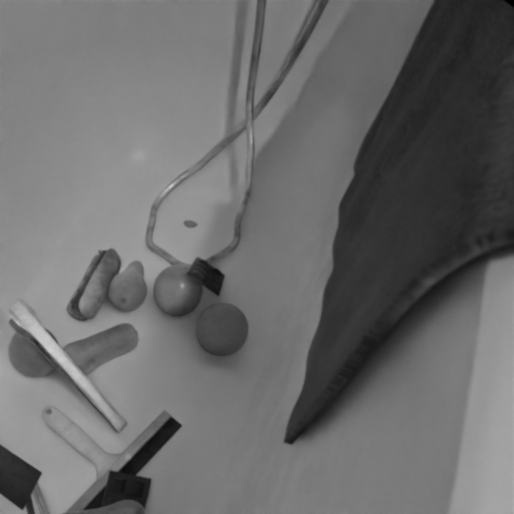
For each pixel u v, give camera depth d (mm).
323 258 523
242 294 649
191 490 558
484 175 146
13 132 521
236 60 585
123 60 605
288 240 667
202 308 647
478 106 175
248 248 678
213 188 714
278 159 662
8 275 623
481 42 207
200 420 589
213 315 546
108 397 610
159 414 597
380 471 171
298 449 332
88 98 609
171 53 604
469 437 123
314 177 628
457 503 117
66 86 567
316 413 286
